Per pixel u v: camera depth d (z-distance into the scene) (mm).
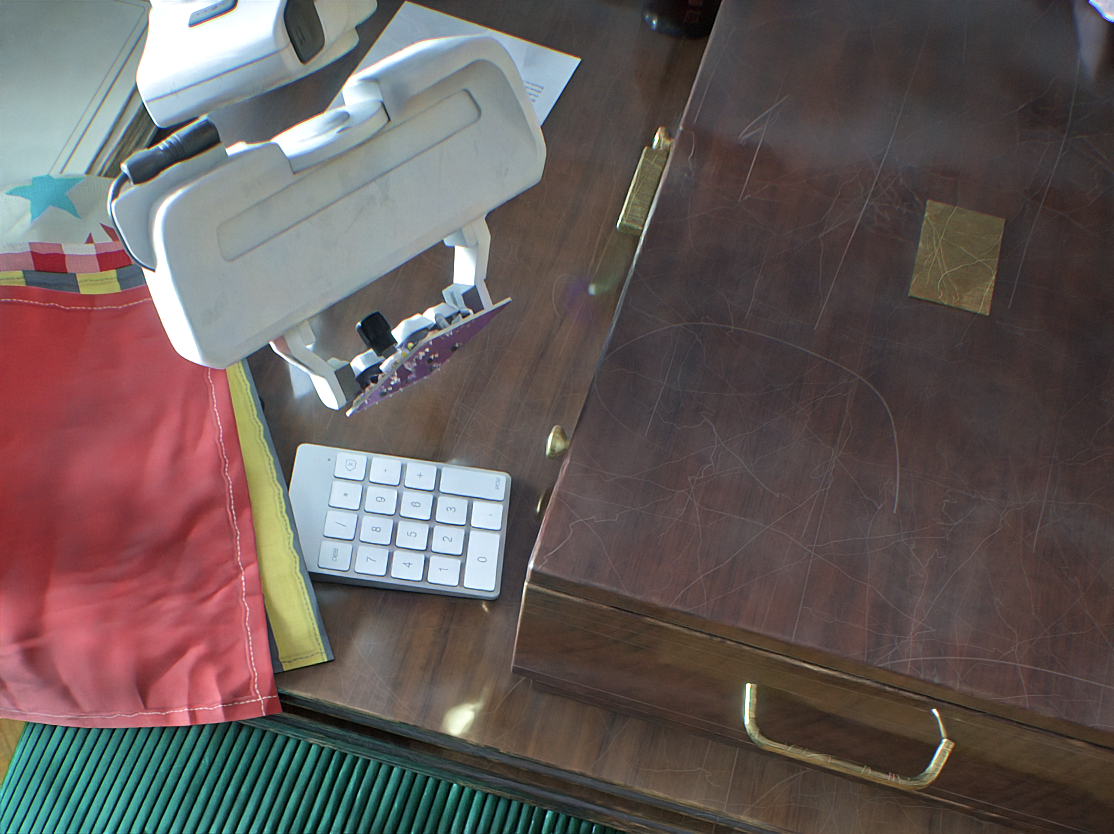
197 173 584
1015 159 726
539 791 704
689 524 606
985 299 677
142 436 713
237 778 946
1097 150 733
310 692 673
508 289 801
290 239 601
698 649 607
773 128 726
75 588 685
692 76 896
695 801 657
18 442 699
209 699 678
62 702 708
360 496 717
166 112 530
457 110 626
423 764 710
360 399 657
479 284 669
